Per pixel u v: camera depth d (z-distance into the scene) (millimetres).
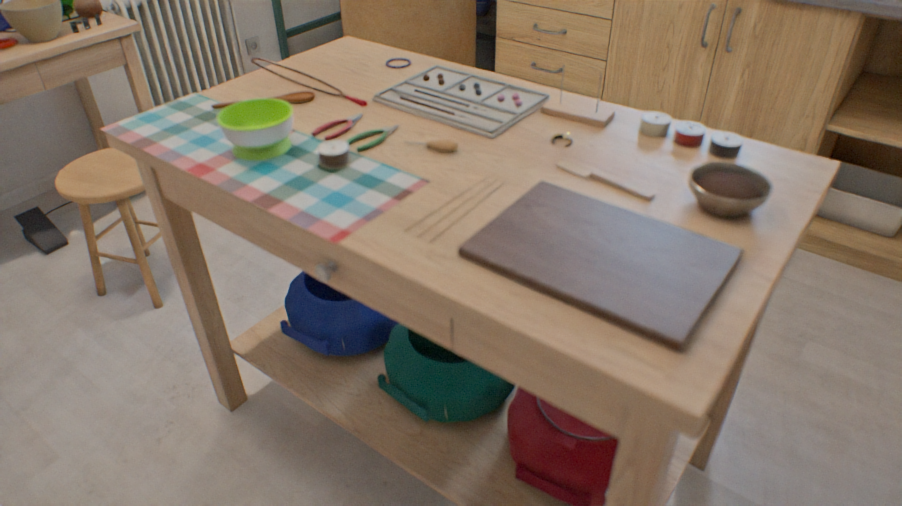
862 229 2295
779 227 998
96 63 2255
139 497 1598
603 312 827
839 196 2275
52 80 2159
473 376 1452
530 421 1342
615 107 1367
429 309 984
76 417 1804
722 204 987
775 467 1637
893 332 2023
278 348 1732
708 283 863
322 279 1076
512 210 1016
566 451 1280
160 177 1355
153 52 2924
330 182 1130
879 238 2249
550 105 1341
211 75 3181
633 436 832
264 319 1826
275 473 1649
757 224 1005
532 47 2612
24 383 1910
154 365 1963
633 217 994
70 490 1616
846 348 1971
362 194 1095
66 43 2119
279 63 1614
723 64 2187
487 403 1482
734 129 2271
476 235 962
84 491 1614
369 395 1595
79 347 2030
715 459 1660
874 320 2069
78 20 2286
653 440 813
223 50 3188
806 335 2020
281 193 1103
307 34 3696
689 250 923
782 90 2111
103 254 2132
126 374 1934
